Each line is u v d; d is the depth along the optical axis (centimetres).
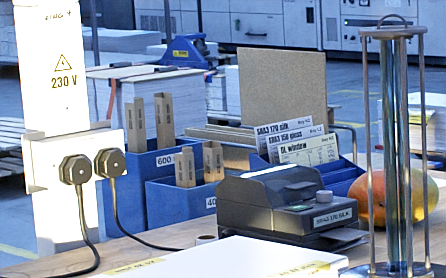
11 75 1050.4
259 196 195.7
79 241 206.4
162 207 479.0
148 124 647.9
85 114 203.7
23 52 198.0
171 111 497.5
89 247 203.9
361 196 204.0
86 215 206.6
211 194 475.1
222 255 180.5
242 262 176.5
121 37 1038.0
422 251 193.3
